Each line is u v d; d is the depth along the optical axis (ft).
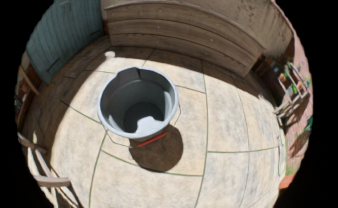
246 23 2.154
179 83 2.313
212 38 2.373
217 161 1.335
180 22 2.224
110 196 0.785
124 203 0.765
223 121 1.836
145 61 2.758
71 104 1.593
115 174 1.065
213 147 1.495
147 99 1.789
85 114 1.543
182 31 2.487
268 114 2.217
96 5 2.176
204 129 1.697
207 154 1.418
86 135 1.316
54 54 1.544
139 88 1.503
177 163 1.313
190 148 1.473
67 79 2.058
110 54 2.938
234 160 1.320
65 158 0.872
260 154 1.307
